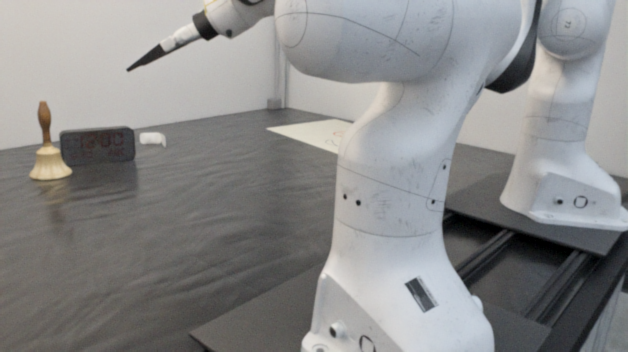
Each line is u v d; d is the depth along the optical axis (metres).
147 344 0.572
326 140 1.497
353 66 0.403
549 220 0.892
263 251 0.802
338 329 0.500
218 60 1.706
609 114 1.265
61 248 0.781
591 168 0.895
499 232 0.914
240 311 0.596
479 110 1.478
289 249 0.812
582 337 0.666
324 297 0.524
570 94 0.864
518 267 0.789
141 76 1.504
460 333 0.458
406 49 0.410
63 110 1.355
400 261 0.479
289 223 0.910
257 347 0.534
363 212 0.478
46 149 1.077
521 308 0.678
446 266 0.502
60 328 0.593
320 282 0.518
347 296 0.493
